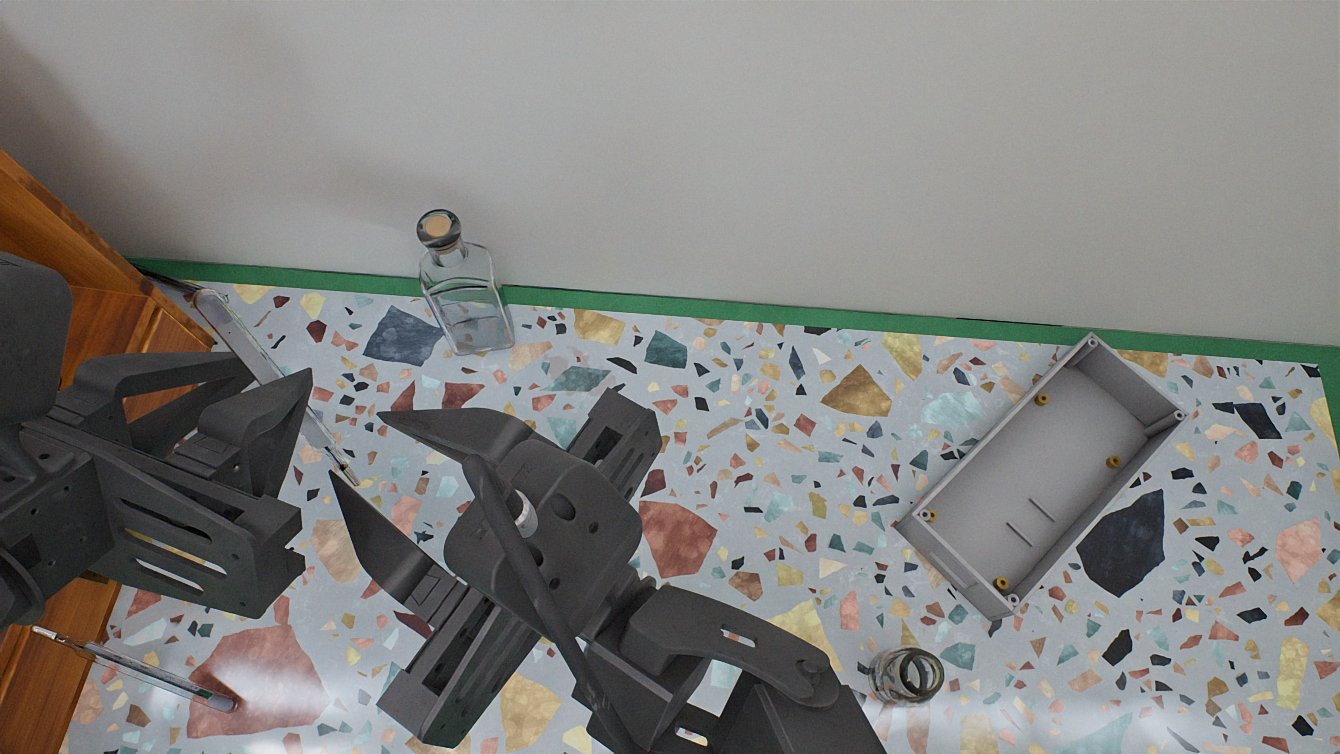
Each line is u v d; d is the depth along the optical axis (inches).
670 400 24.48
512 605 9.44
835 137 18.36
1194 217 20.15
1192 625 22.52
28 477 10.48
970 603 22.58
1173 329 25.45
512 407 24.27
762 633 12.28
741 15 15.40
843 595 22.57
